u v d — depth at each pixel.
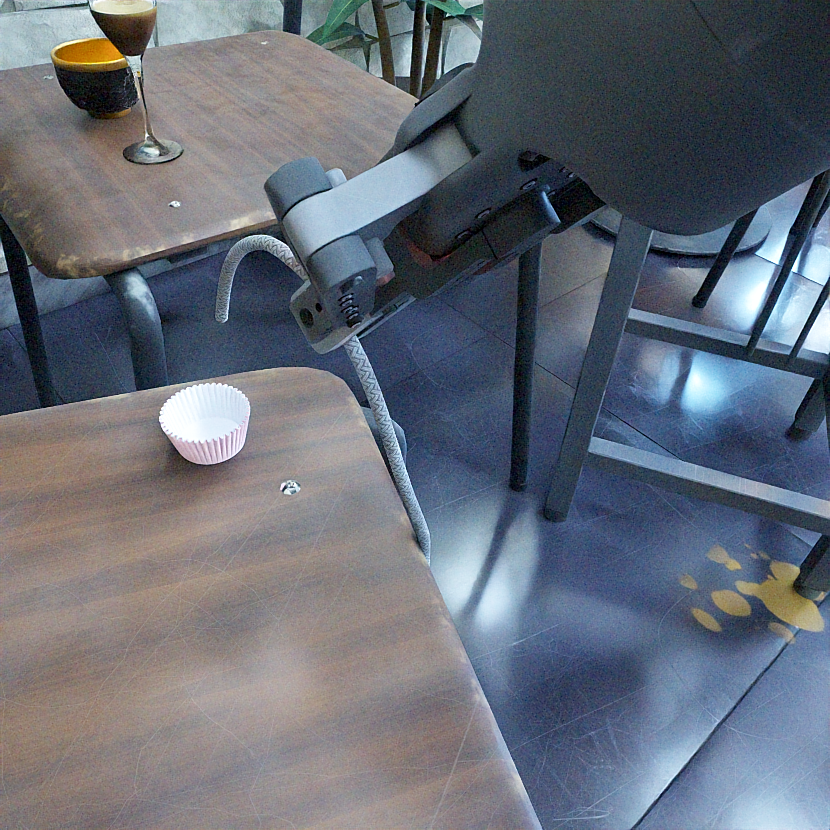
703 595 0.833
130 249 0.471
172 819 0.226
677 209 0.128
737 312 1.262
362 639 0.275
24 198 0.521
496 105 0.126
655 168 0.120
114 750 0.241
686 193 0.124
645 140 0.116
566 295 1.276
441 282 0.178
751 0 0.096
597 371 0.732
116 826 0.224
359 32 1.056
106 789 0.232
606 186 0.125
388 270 0.150
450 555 0.857
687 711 0.731
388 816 0.230
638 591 0.833
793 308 1.280
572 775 0.680
